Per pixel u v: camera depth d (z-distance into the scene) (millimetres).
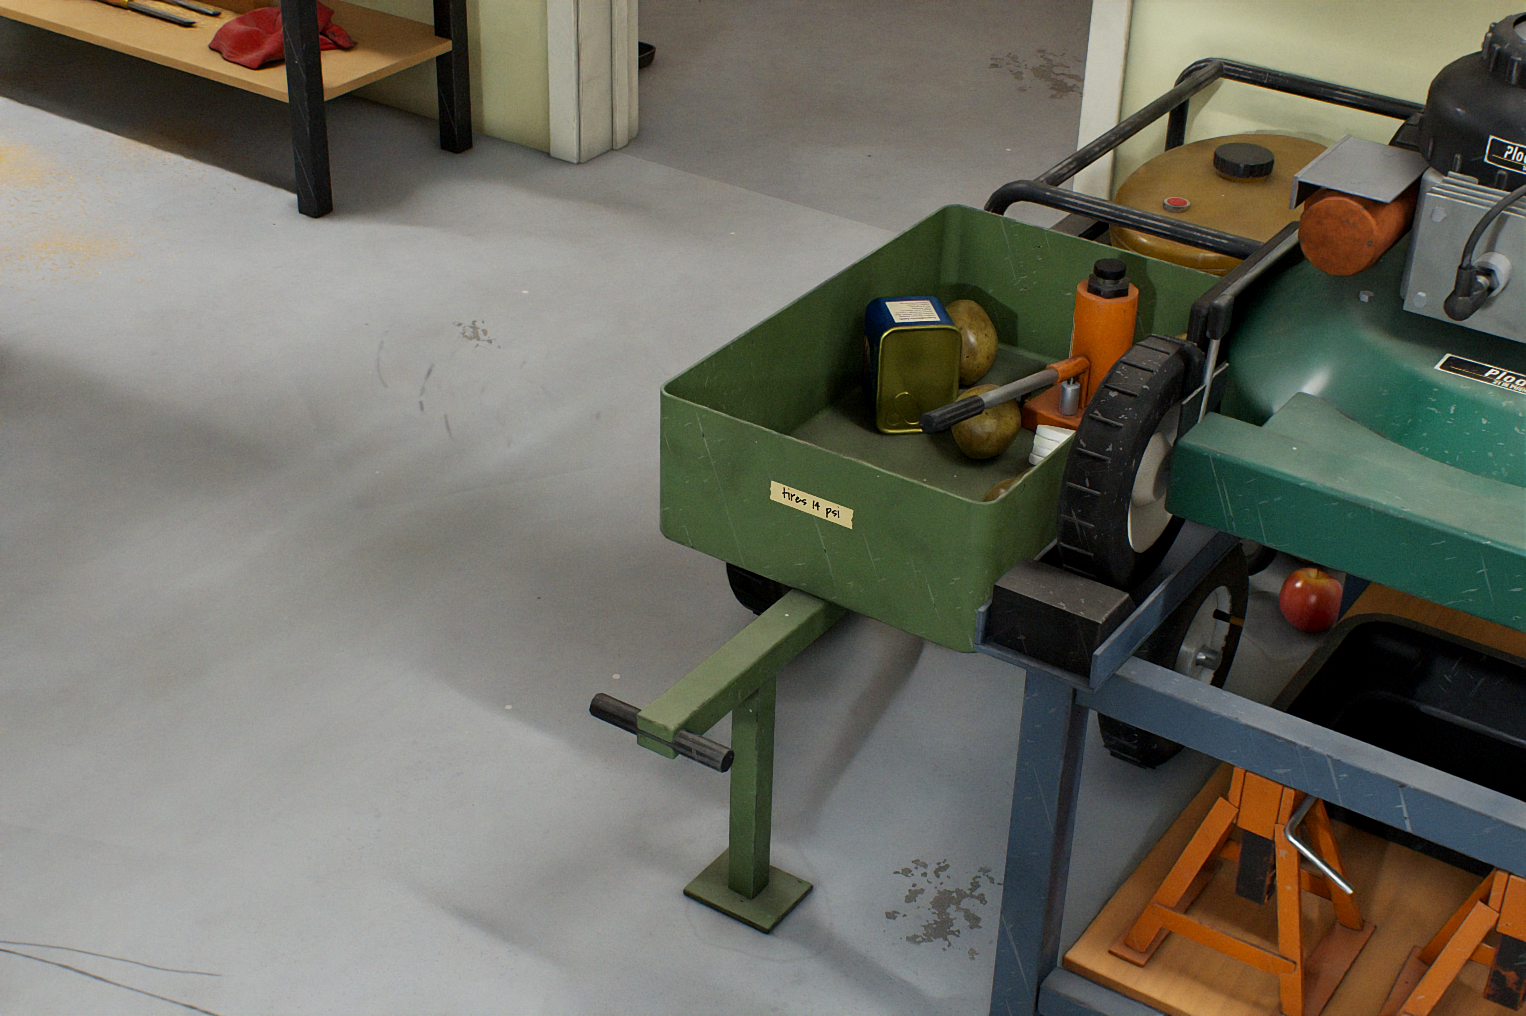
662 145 3807
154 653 2475
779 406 2277
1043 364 2474
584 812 2257
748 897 2139
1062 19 4442
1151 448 1660
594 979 2049
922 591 1983
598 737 2366
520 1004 2019
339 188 3608
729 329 3209
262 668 2456
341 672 2454
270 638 2506
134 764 2303
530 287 3310
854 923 2125
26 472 2806
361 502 2766
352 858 2186
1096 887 2180
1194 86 2877
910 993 2045
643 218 3540
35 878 2147
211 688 2421
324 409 2969
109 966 2046
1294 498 1585
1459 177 1652
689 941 2097
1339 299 1741
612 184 3655
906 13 4446
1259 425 1723
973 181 3709
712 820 2252
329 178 3496
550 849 2206
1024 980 1816
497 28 3710
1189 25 3005
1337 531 1577
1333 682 2097
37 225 3451
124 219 3479
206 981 2033
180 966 2049
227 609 2554
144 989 2022
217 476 2811
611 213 3553
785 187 3665
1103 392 1609
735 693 1961
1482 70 1672
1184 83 2870
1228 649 2374
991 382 2433
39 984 2023
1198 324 1825
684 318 3236
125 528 2698
